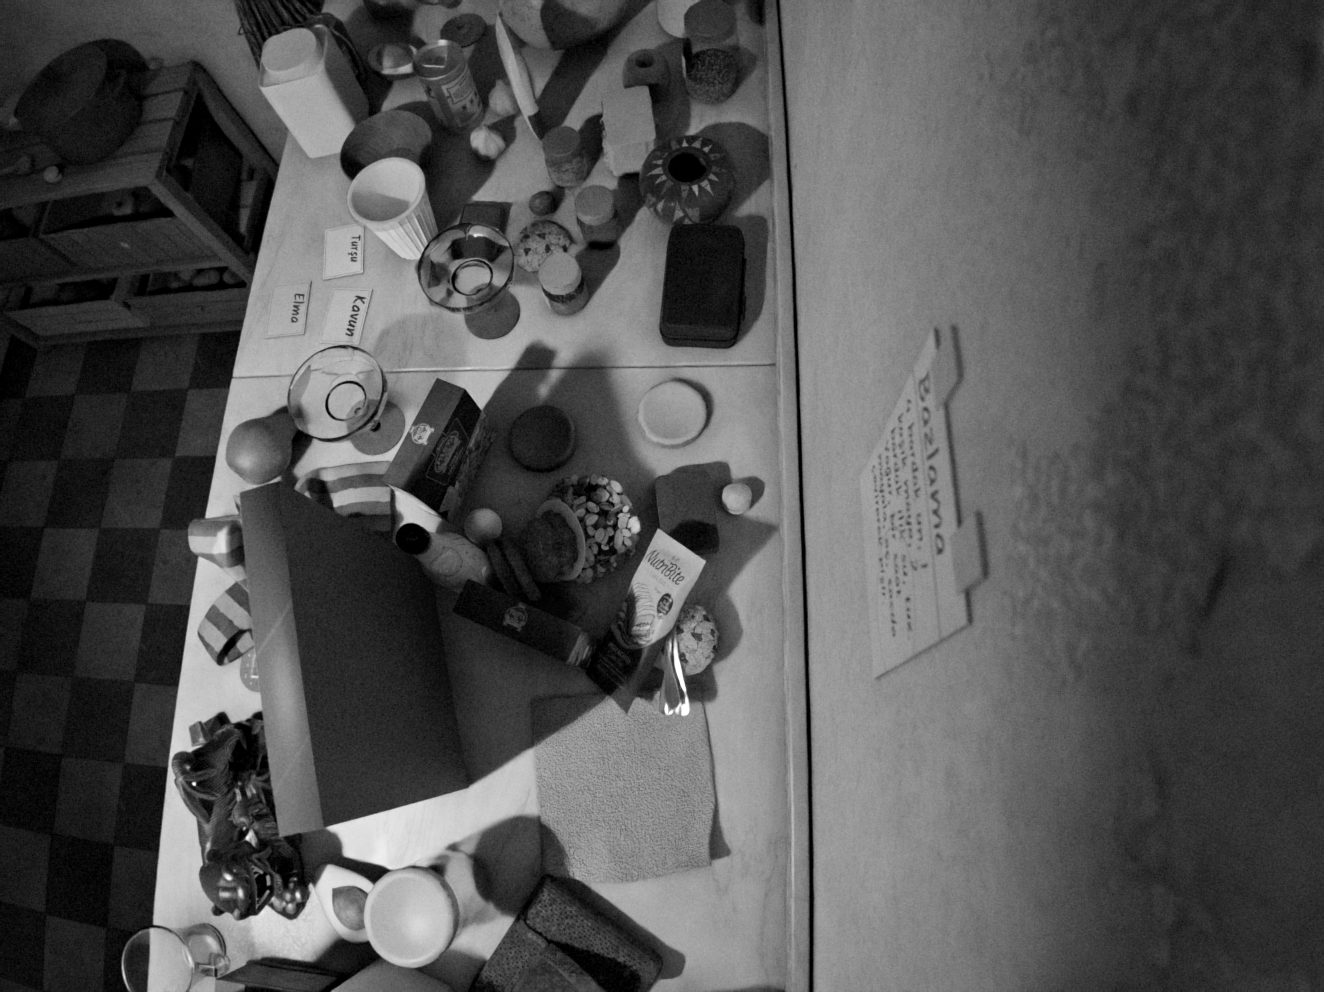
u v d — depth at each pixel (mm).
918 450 348
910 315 369
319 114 1012
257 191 1722
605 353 952
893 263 402
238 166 1723
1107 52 167
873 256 453
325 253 1036
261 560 566
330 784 534
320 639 582
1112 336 175
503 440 933
